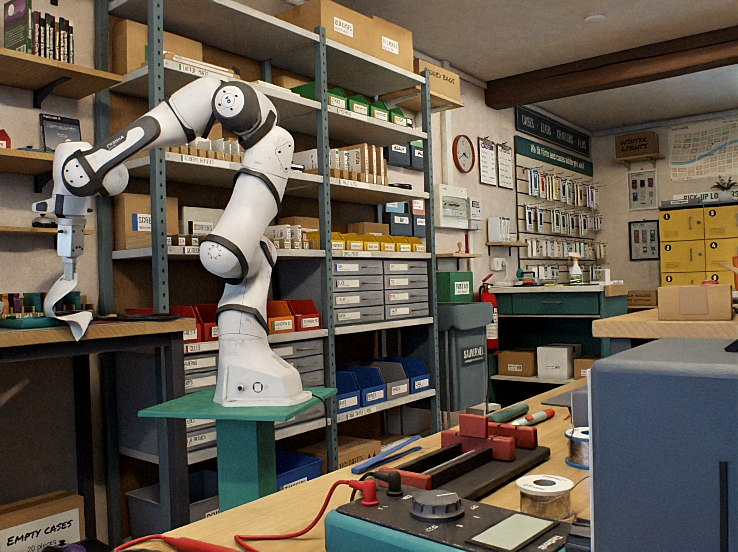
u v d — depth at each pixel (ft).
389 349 11.793
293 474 8.229
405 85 10.795
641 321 3.846
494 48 12.739
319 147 8.723
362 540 1.349
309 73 10.014
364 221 11.192
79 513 6.550
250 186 4.708
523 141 16.261
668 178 18.972
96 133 7.390
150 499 7.646
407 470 1.878
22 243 6.778
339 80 10.416
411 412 12.271
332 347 8.710
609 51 13.033
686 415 0.703
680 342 0.922
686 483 0.703
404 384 10.105
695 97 16.601
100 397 7.416
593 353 14.567
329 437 8.674
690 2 10.662
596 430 0.766
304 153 9.272
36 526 6.191
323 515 1.709
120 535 7.363
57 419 7.012
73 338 5.067
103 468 7.415
